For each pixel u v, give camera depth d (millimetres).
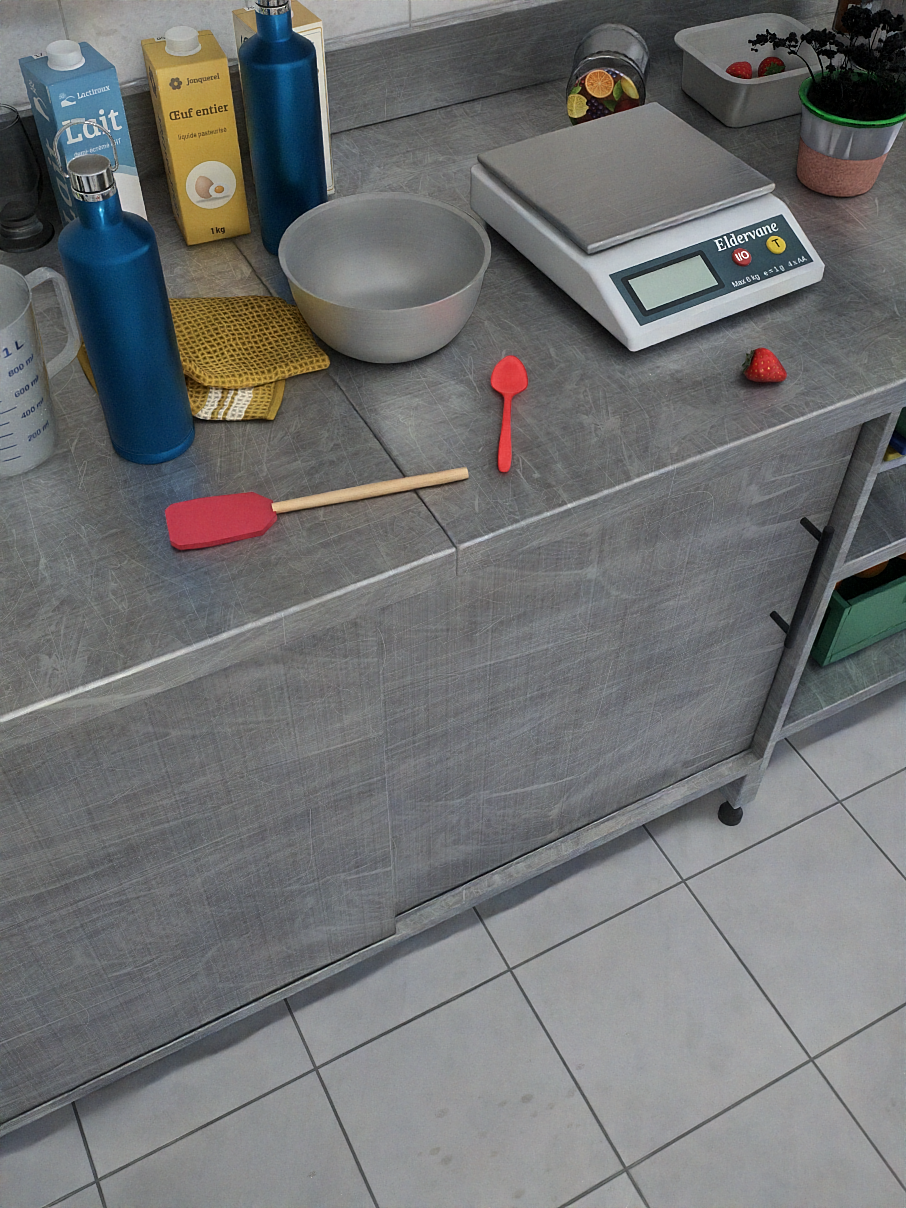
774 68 1510
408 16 1410
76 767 986
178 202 1244
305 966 1450
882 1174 1513
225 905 1257
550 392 1120
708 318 1170
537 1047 1614
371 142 1427
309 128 1162
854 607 1647
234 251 1270
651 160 1252
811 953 1708
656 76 1548
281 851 1236
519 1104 1565
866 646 1760
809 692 1716
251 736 1073
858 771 1913
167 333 970
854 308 1214
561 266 1187
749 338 1179
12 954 1129
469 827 1450
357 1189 1494
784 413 1103
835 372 1144
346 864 1323
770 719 1629
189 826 1124
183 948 1277
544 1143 1533
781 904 1757
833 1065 1603
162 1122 1545
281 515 1008
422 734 1250
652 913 1746
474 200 1289
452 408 1103
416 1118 1551
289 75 1113
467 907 1553
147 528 996
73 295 929
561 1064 1599
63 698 882
